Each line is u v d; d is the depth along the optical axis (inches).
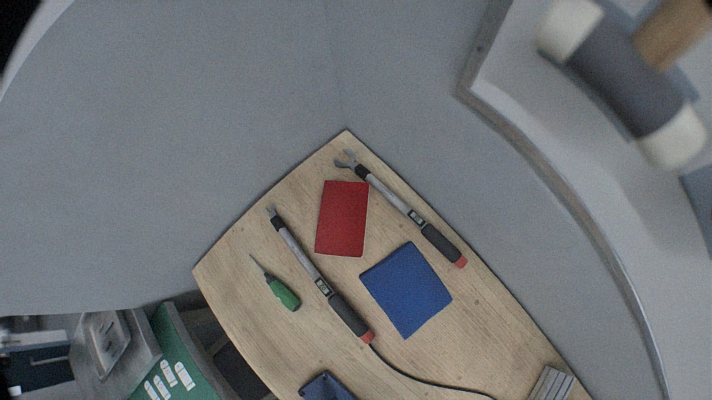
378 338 15.58
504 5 3.09
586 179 4.85
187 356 14.36
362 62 10.69
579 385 13.06
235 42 7.00
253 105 11.22
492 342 15.23
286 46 9.32
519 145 6.47
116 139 5.23
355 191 17.56
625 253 4.52
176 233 13.04
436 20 5.46
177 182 10.42
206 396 13.33
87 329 9.98
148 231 10.34
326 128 19.07
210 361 17.06
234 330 15.44
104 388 8.67
